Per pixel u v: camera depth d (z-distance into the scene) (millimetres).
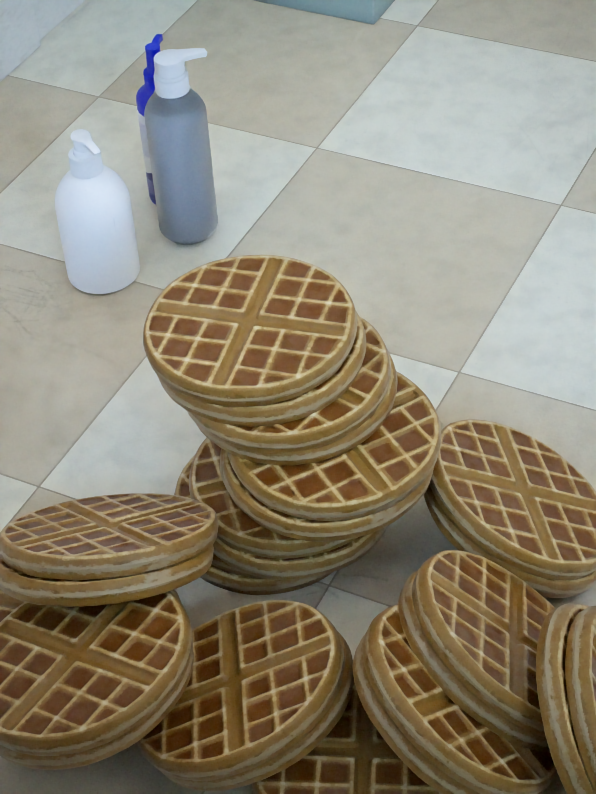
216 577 1402
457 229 1772
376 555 1430
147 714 1180
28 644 1254
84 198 1644
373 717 1168
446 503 1325
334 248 1758
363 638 1228
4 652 1254
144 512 1335
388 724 1159
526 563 1310
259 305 1351
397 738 1154
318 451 1301
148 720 1192
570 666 1137
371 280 1714
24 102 2007
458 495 1329
